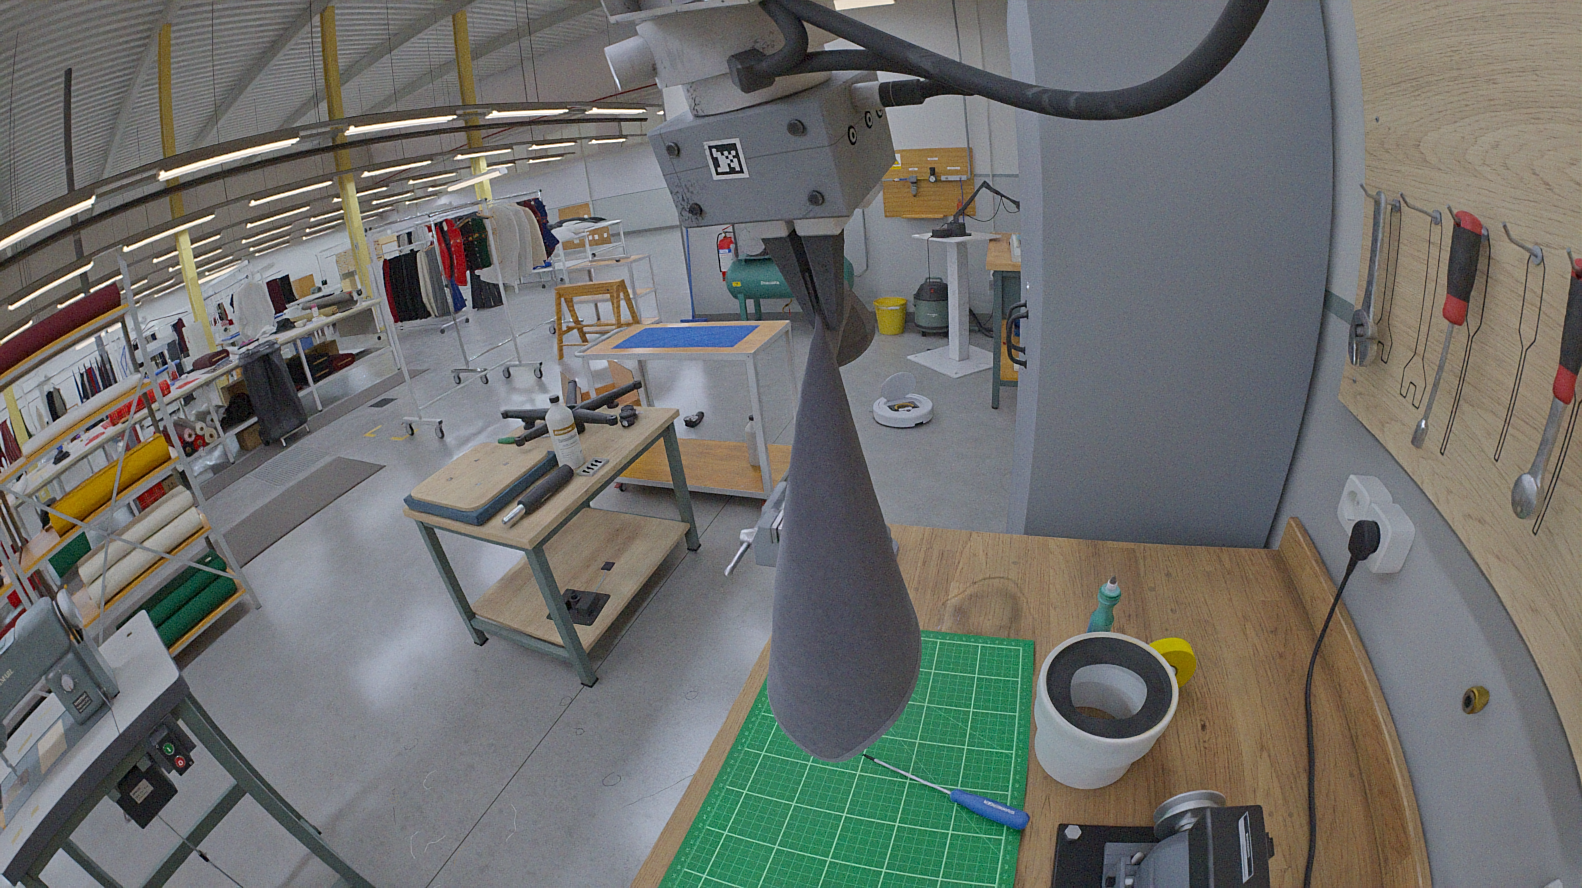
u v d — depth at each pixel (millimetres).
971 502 2481
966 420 3199
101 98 4159
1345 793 319
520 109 6628
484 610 1935
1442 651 281
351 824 1207
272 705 1605
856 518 301
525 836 1254
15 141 2600
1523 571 169
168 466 1709
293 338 4690
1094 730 417
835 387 284
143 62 4124
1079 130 631
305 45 7820
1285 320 616
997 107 3927
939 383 3719
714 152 207
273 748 1417
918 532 870
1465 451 270
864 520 303
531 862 1181
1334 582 539
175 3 3268
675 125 207
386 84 13217
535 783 1419
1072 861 377
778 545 766
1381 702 340
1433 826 195
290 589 2312
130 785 506
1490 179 184
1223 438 727
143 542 1585
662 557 2158
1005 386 3208
